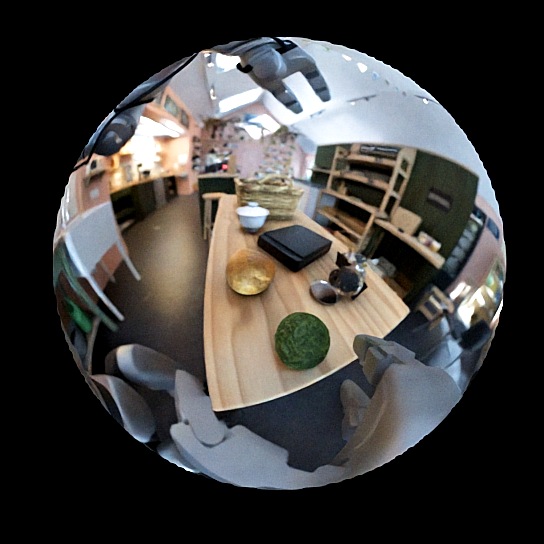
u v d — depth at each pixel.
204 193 1.517
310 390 0.616
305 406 0.533
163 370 0.195
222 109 3.395
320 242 0.326
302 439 0.359
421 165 0.778
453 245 0.665
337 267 0.312
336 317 0.198
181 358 0.626
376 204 1.494
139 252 1.303
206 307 0.177
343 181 1.932
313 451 0.285
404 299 0.907
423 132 1.029
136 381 0.116
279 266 0.281
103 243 0.486
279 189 0.406
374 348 0.074
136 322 0.679
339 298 0.233
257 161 6.150
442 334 0.893
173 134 2.388
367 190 1.575
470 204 0.382
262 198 0.419
